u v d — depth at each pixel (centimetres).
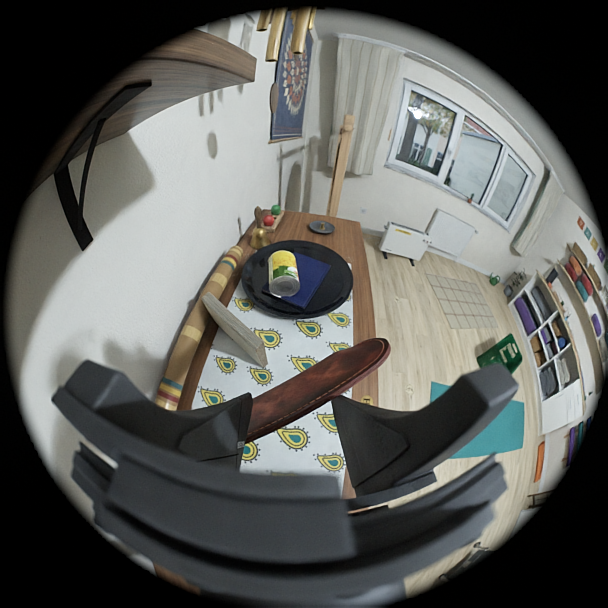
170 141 18.1
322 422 33.4
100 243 13.7
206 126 24.6
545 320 113.3
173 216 29.1
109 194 12.0
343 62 50.6
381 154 144.2
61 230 5.7
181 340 33.5
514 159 66.8
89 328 13.7
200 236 41.5
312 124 127.7
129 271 21.4
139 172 15.7
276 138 67.8
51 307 6.3
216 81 5.4
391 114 101.1
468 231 178.3
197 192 34.0
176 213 29.7
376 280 177.6
